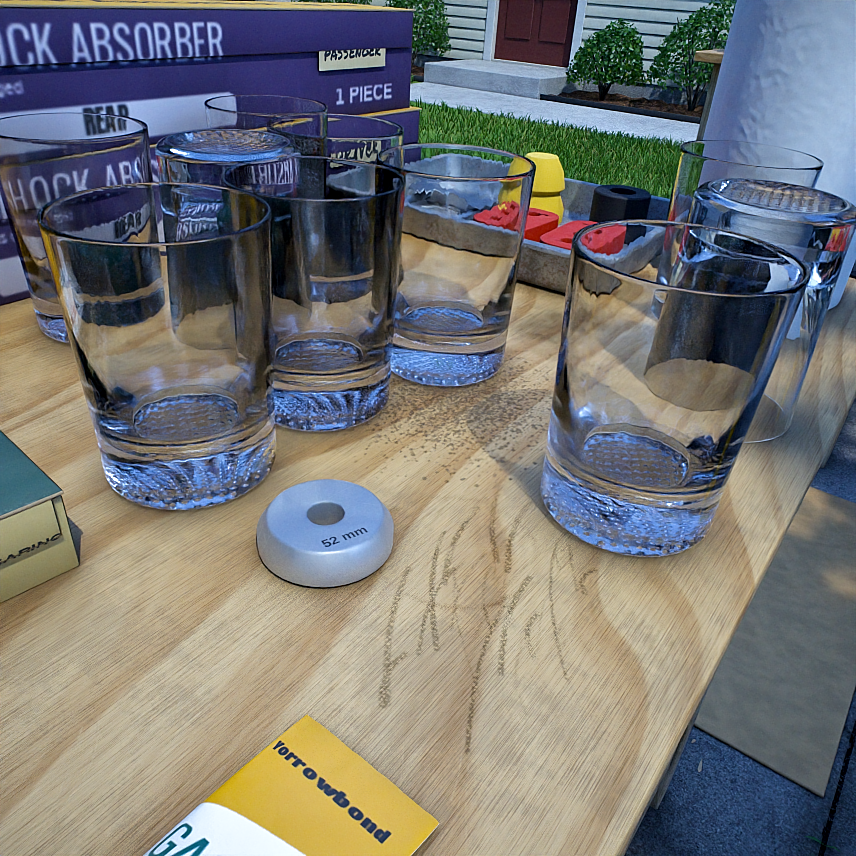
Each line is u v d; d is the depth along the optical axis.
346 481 0.292
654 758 0.210
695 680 0.235
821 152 0.457
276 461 0.327
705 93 6.557
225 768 0.200
